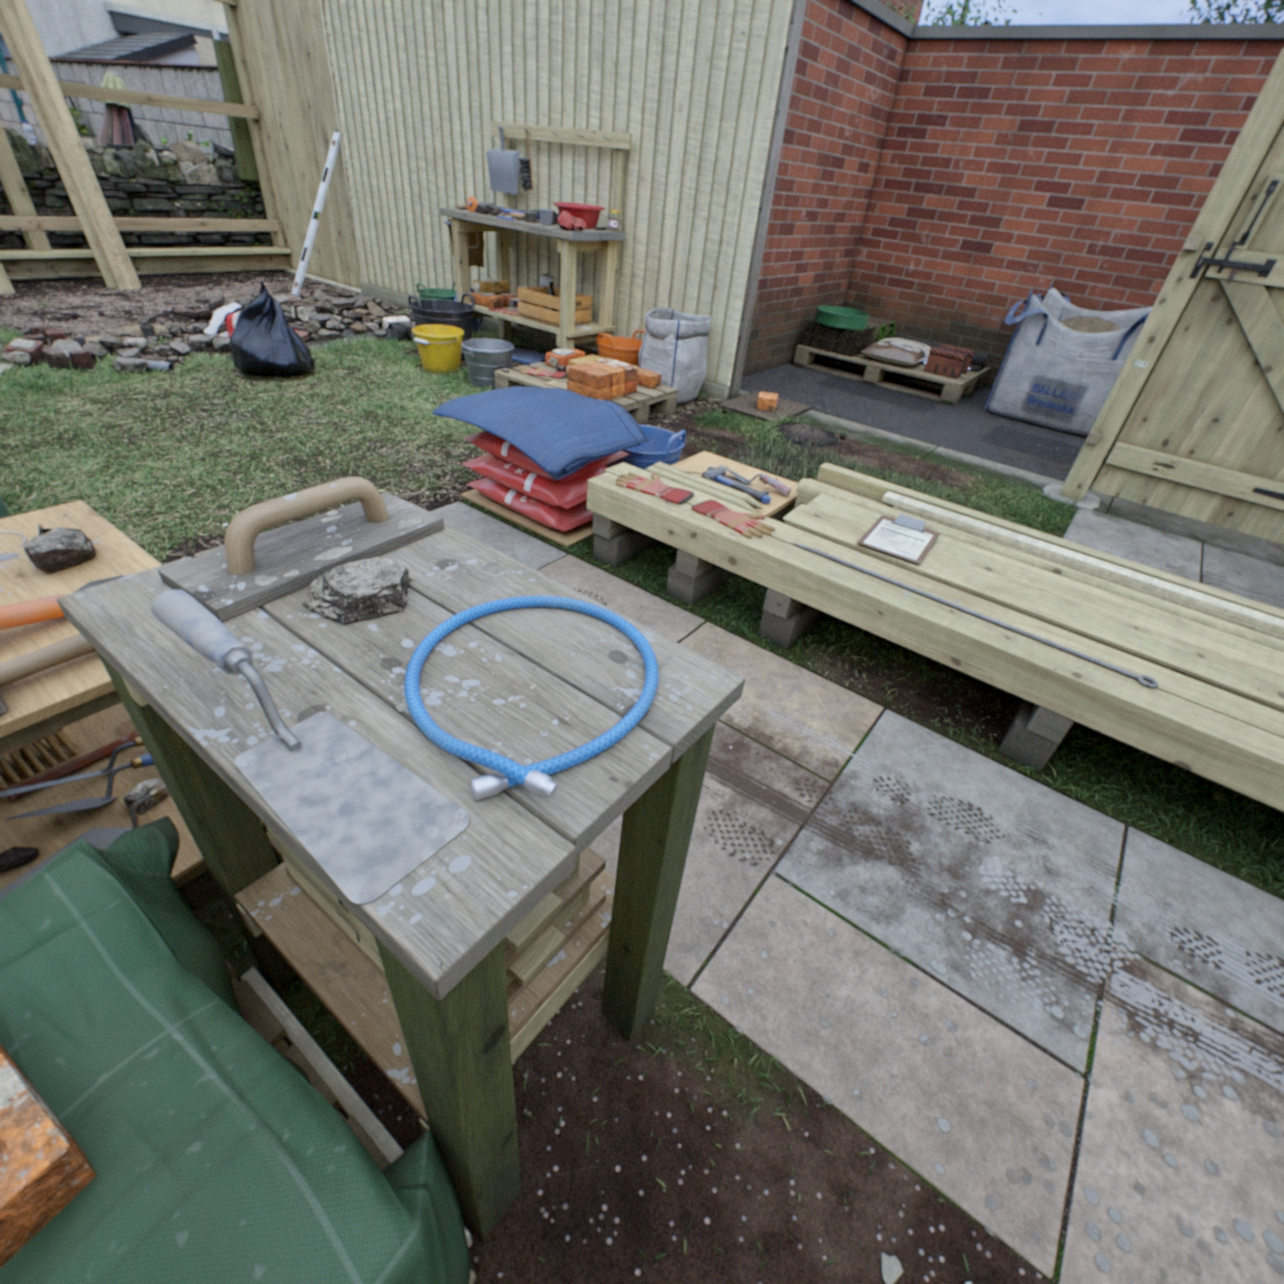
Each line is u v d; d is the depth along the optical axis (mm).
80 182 4498
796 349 4770
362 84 4542
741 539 1819
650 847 733
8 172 4465
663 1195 857
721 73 3149
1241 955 1220
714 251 3542
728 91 3171
